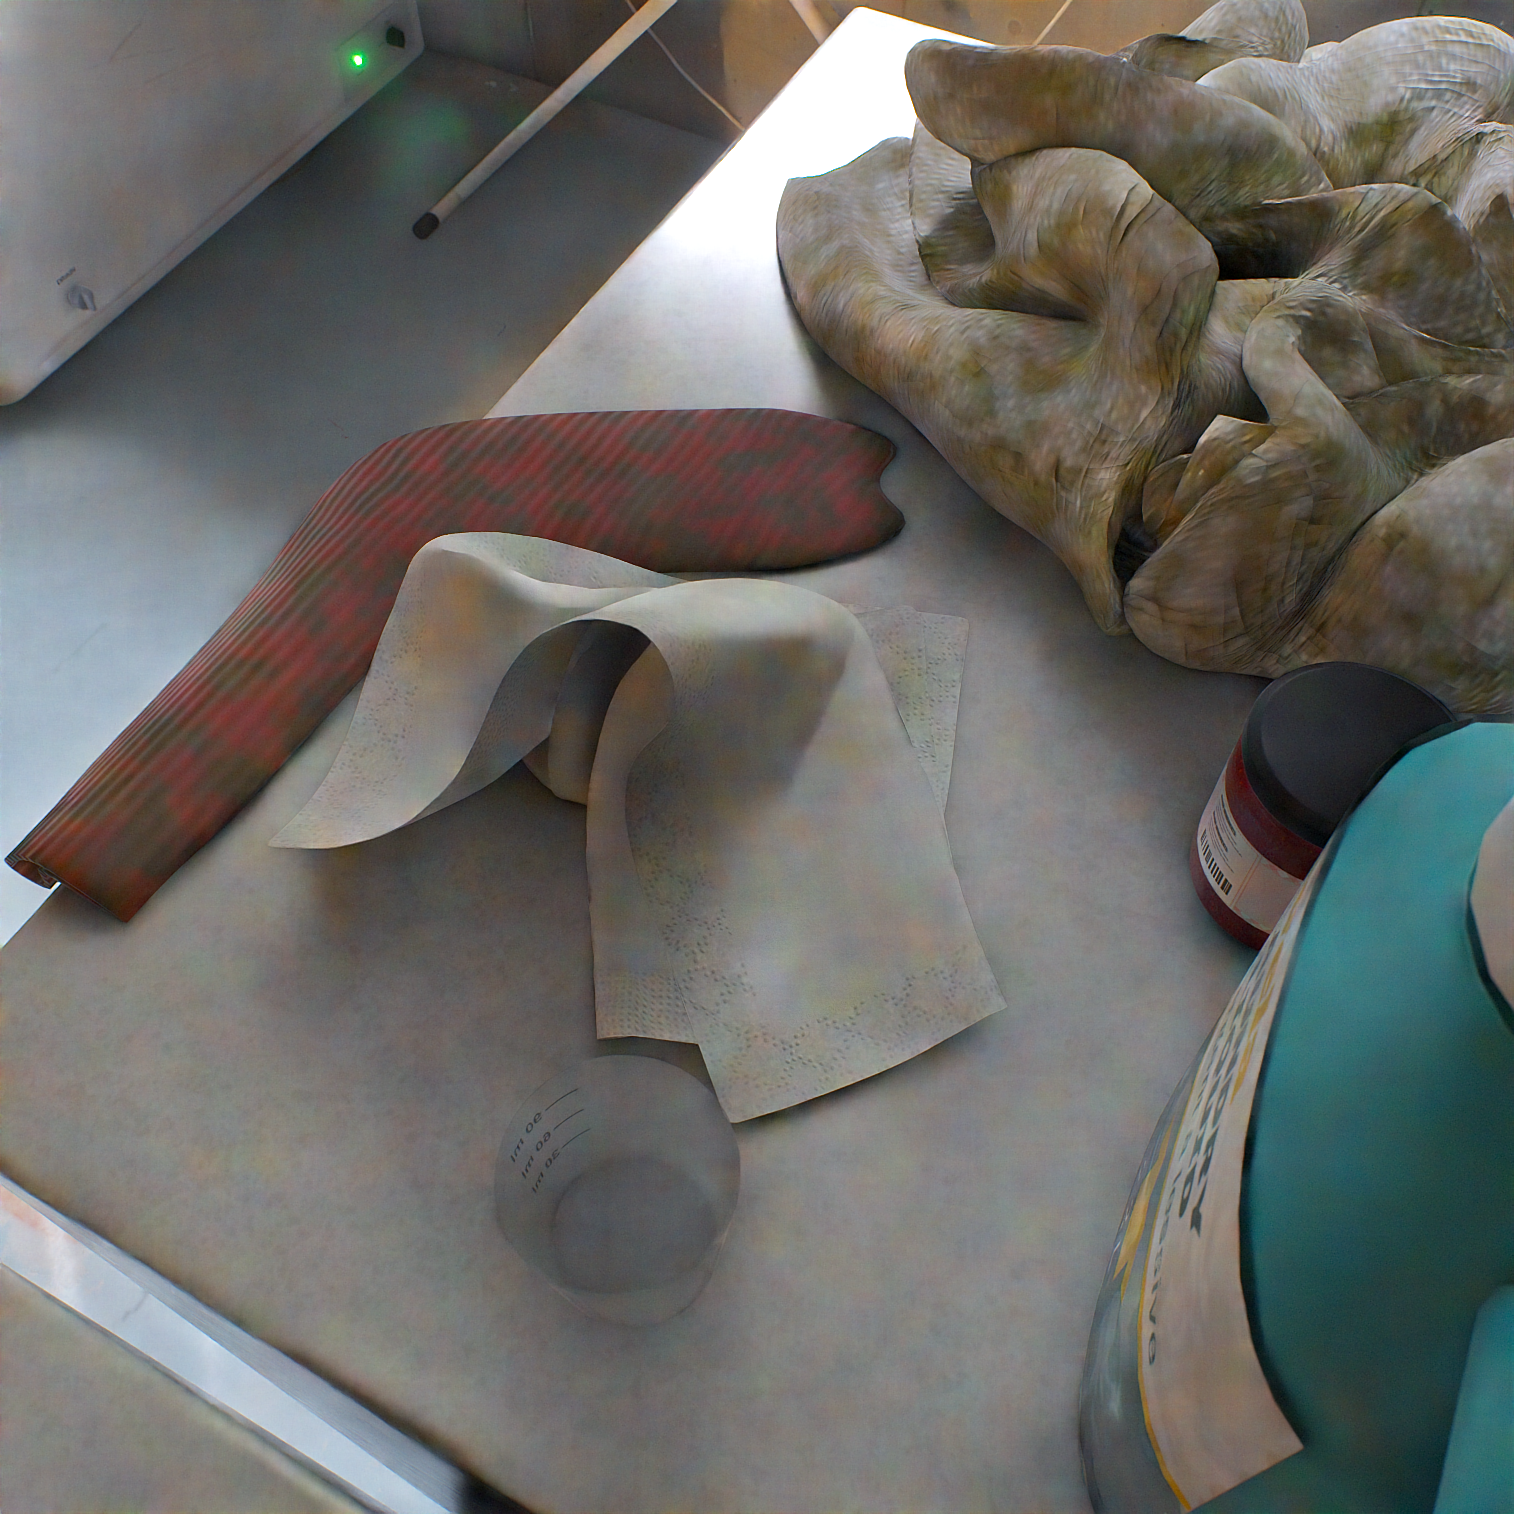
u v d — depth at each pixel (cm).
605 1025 46.4
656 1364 41.7
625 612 45.9
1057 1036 47.0
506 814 51.7
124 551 180.4
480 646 52.6
